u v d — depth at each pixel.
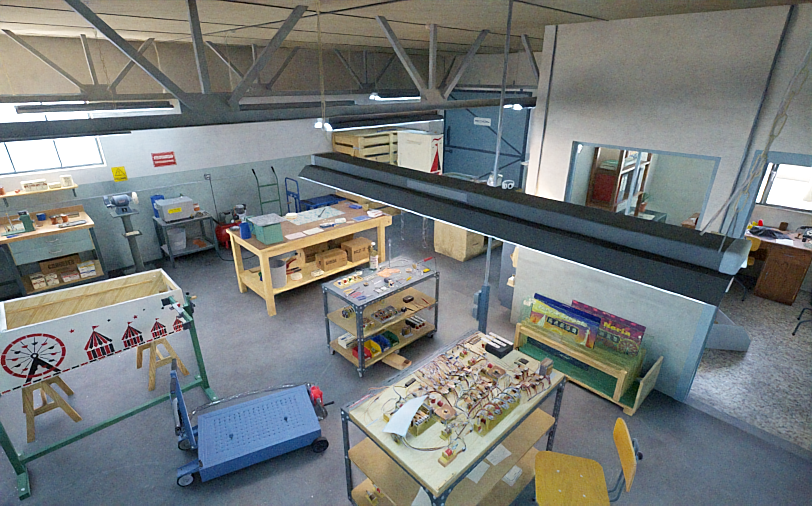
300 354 4.150
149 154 5.828
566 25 3.414
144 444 3.127
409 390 2.402
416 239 7.110
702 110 2.917
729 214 2.969
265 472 2.912
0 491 2.768
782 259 5.003
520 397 2.354
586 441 3.176
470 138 8.610
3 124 1.878
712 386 3.752
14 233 4.671
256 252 4.630
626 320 3.630
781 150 2.678
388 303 4.157
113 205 5.709
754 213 5.632
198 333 4.478
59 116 5.140
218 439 2.952
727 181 2.925
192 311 3.327
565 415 3.420
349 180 1.589
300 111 2.845
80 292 3.491
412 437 2.089
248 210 7.067
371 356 3.847
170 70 5.710
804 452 3.094
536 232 1.064
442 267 6.069
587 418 3.391
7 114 4.823
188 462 2.984
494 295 5.297
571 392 3.670
